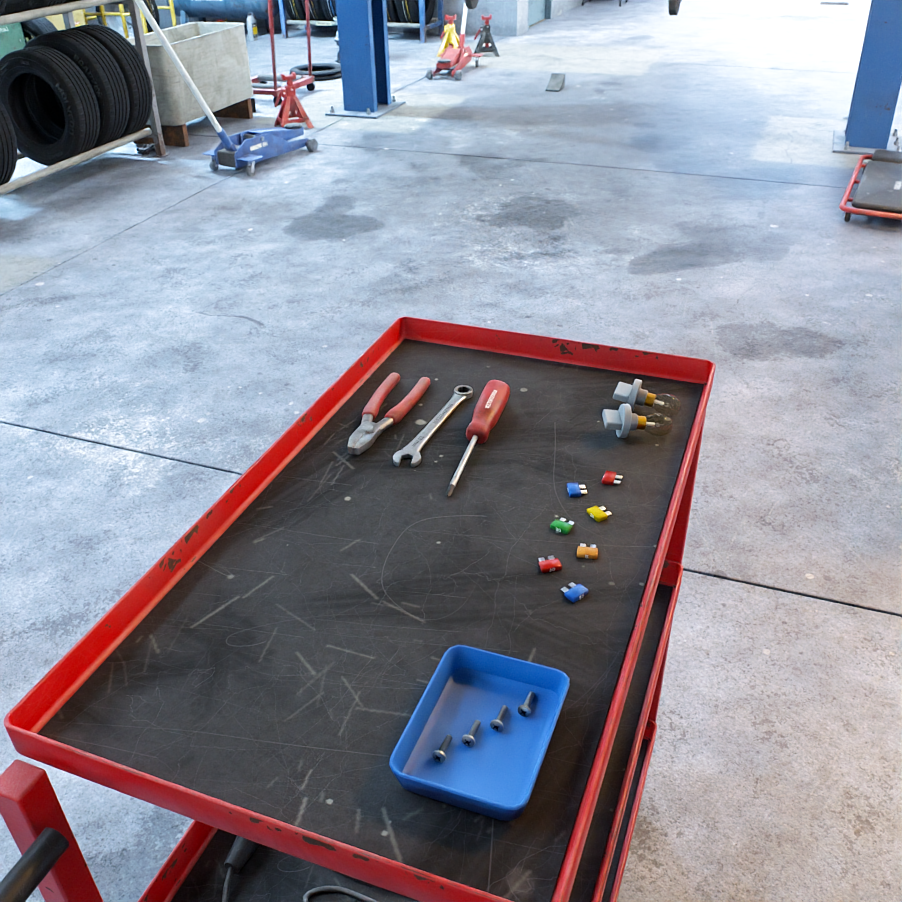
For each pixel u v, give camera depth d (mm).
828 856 1431
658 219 4006
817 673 1758
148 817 1521
